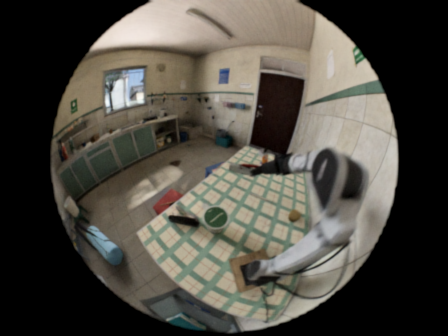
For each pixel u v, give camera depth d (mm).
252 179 661
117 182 1224
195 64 2342
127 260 358
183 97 2748
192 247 287
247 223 398
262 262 137
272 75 1573
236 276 191
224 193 547
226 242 320
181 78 2345
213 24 689
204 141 3024
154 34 591
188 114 3222
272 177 688
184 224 361
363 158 129
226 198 518
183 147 2595
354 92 131
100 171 994
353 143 201
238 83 2069
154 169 1718
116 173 1372
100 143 907
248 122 2408
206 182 608
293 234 325
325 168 81
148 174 1575
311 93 1053
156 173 1632
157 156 2120
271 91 1772
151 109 2061
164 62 1632
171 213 401
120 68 827
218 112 2753
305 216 398
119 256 308
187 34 930
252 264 168
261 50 1342
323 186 77
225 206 474
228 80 2151
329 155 77
